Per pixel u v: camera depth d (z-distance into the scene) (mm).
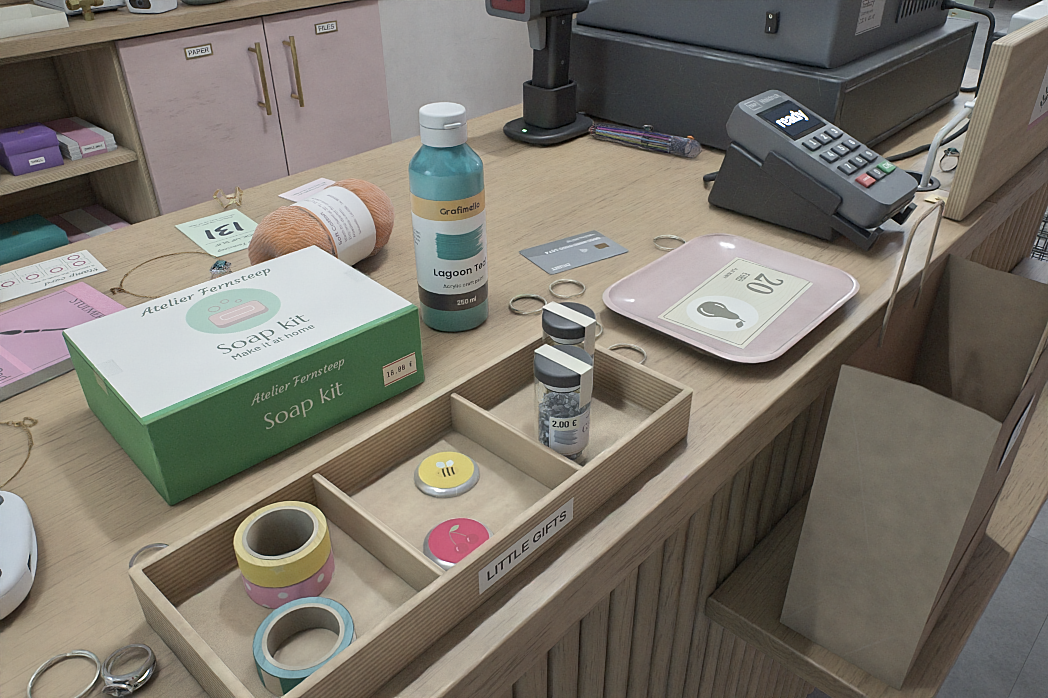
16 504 433
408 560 398
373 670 356
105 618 399
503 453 486
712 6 923
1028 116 839
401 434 482
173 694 364
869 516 592
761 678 999
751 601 706
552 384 447
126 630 393
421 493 465
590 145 982
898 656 620
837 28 846
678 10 954
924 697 628
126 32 1702
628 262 720
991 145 770
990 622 1513
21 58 1615
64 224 2023
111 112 1863
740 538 738
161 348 493
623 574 464
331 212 659
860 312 646
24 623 396
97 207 2112
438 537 430
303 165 2159
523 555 416
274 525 416
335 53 2108
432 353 597
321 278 568
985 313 682
